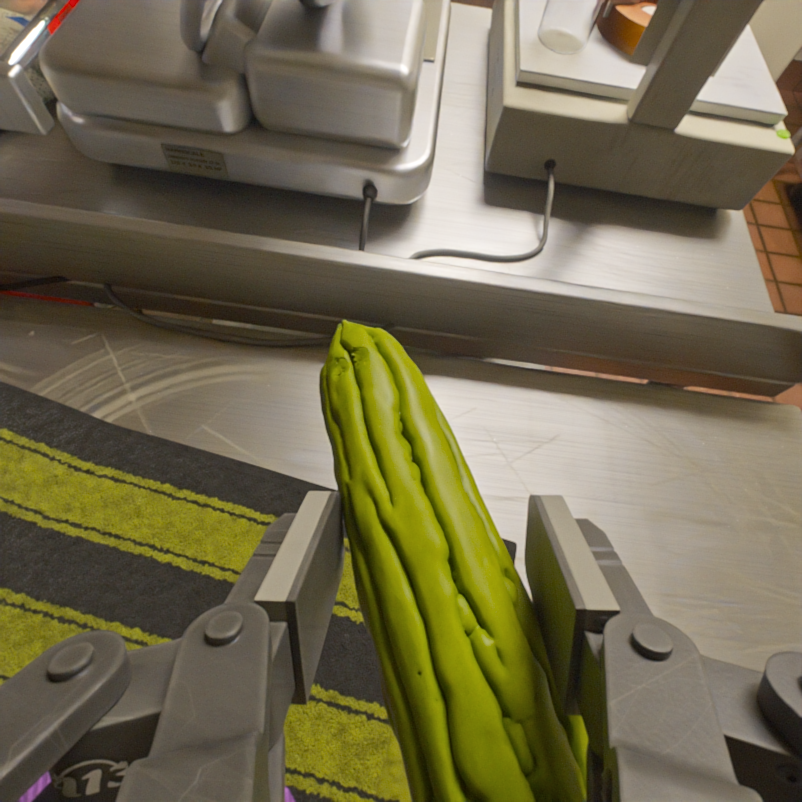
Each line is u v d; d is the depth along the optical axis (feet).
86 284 1.649
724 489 1.539
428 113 1.863
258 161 1.711
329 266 1.437
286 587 0.251
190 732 0.174
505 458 1.509
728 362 1.676
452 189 2.040
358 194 1.797
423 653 0.289
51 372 1.484
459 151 2.157
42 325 1.553
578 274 1.894
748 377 1.758
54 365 1.495
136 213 1.804
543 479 1.491
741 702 0.200
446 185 2.048
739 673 0.213
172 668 0.220
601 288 1.480
